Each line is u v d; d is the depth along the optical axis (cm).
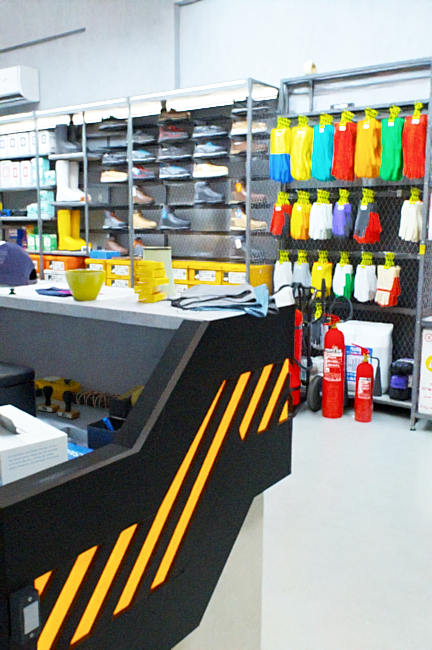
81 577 103.3
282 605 207.9
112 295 164.5
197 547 127.6
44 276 584.8
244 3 478.5
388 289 406.3
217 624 146.1
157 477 114.9
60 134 562.9
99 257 539.7
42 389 165.3
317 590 216.5
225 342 128.6
